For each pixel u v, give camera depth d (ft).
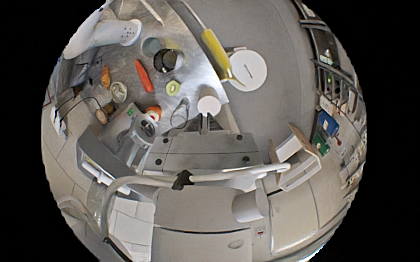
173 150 0.319
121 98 1.323
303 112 4.347
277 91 3.850
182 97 1.431
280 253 2.110
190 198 0.171
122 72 1.103
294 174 3.789
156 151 0.319
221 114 2.575
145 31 0.770
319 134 4.728
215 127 0.462
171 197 0.182
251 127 5.218
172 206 0.166
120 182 0.171
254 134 5.518
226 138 0.340
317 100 3.658
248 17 1.958
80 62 0.485
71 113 0.824
